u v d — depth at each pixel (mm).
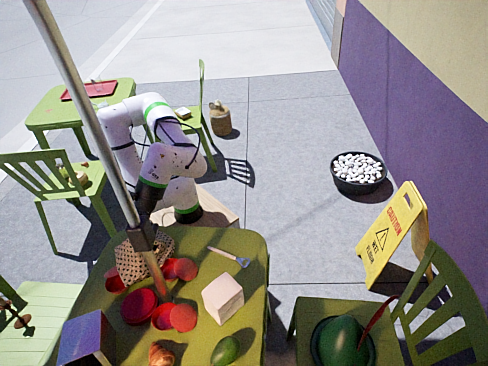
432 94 1961
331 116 3422
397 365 1211
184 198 1594
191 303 1159
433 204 2006
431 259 1124
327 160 2862
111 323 1130
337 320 1228
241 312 1118
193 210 1669
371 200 2451
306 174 2741
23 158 1767
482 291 1628
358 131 3165
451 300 1030
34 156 1763
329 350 1201
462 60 1681
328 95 3782
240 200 2565
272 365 1649
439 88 1885
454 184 1779
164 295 1127
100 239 2382
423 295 1159
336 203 2456
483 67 1541
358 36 3367
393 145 2571
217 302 1040
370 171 2487
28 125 2290
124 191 830
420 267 1180
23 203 2762
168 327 1096
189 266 1242
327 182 2643
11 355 1373
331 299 1415
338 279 1976
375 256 1874
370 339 1276
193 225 1683
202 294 1078
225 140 3247
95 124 707
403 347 1669
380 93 2804
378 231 1881
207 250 1328
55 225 2531
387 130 2680
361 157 2623
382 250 1813
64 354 924
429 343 1678
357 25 3388
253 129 3362
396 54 2450
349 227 2271
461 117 1694
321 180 2668
